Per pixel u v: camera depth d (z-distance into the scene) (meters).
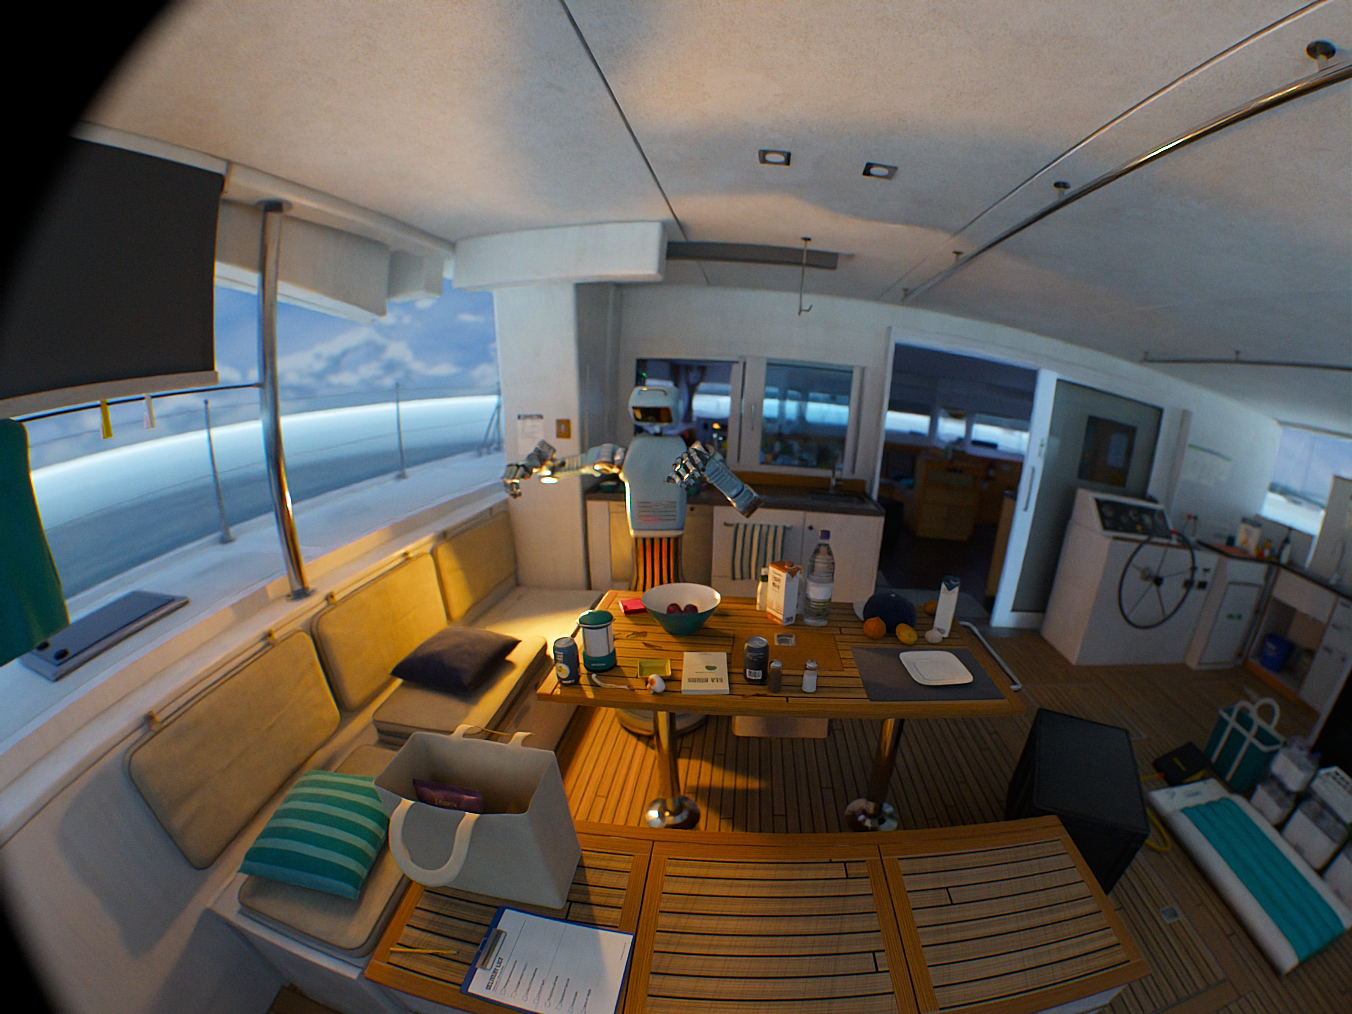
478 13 0.353
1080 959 0.809
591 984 0.710
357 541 1.384
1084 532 3.001
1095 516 2.906
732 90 0.689
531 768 0.904
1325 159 0.390
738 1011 0.714
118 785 0.362
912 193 1.137
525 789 0.919
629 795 1.745
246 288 0.775
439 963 0.654
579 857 0.986
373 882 0.749
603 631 1.200
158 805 0.437
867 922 0.928
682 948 0.827
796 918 0.928
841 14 0.457
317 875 0.637
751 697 1.209
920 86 0.632
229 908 0.541
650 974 0.760
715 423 6.134
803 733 1.450
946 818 1.781
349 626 1.173
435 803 0.812
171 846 0.463
